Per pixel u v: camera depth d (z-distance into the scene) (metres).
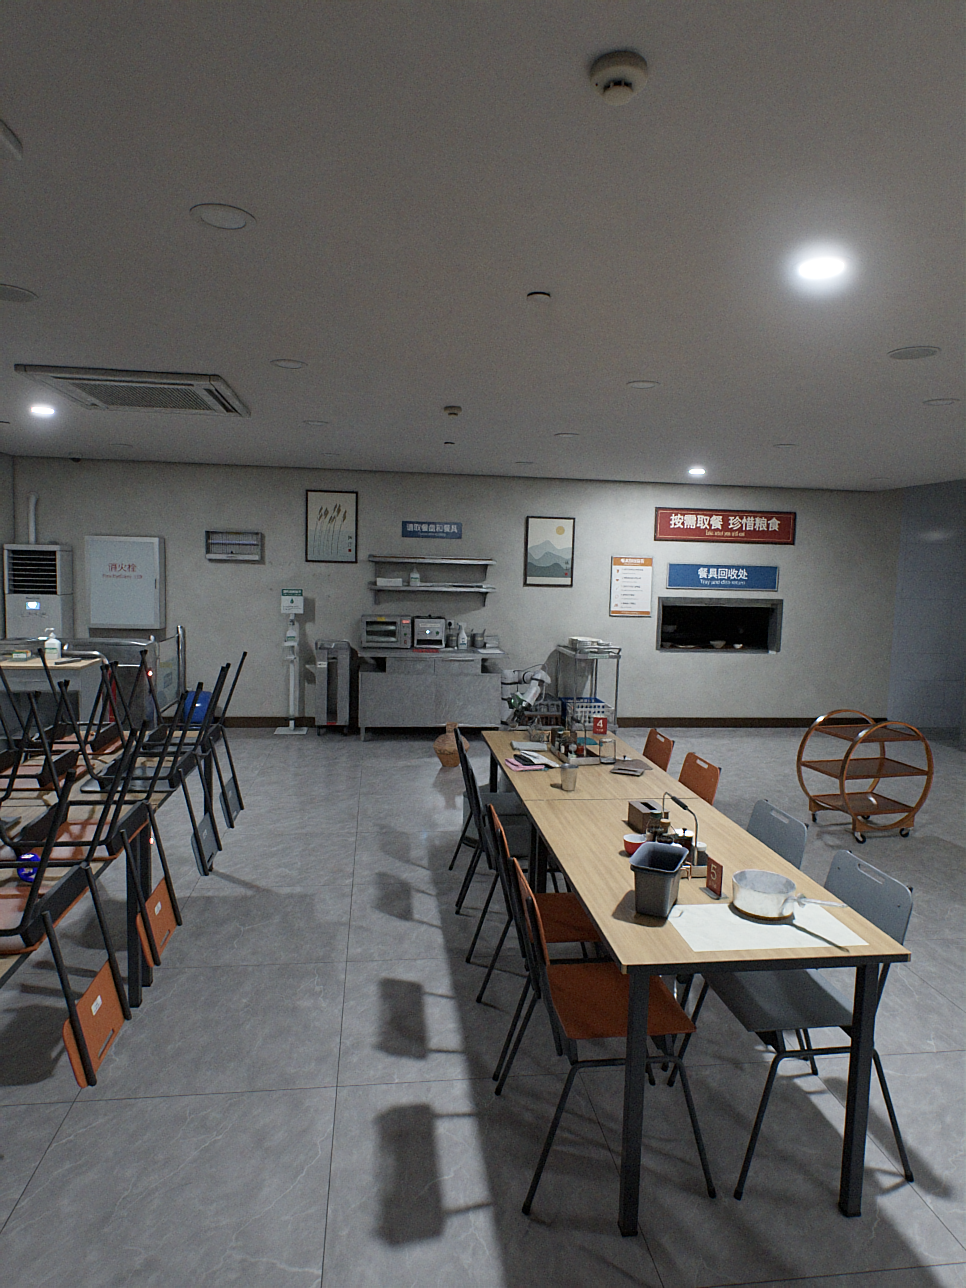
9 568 7.173
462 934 3.597
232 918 3.695
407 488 7.822
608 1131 2.367
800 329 2.889
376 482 7.778
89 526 7.480
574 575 8.121
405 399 4.328
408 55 1.386
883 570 8.549
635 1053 1.950
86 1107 2.409
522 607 8.084
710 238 2.117
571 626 8.168
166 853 4.477
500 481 7.932
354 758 6.737
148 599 7.409
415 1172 2.188
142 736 2.343
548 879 4.254
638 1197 1.990
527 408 4.486
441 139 1.658
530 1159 2.247
